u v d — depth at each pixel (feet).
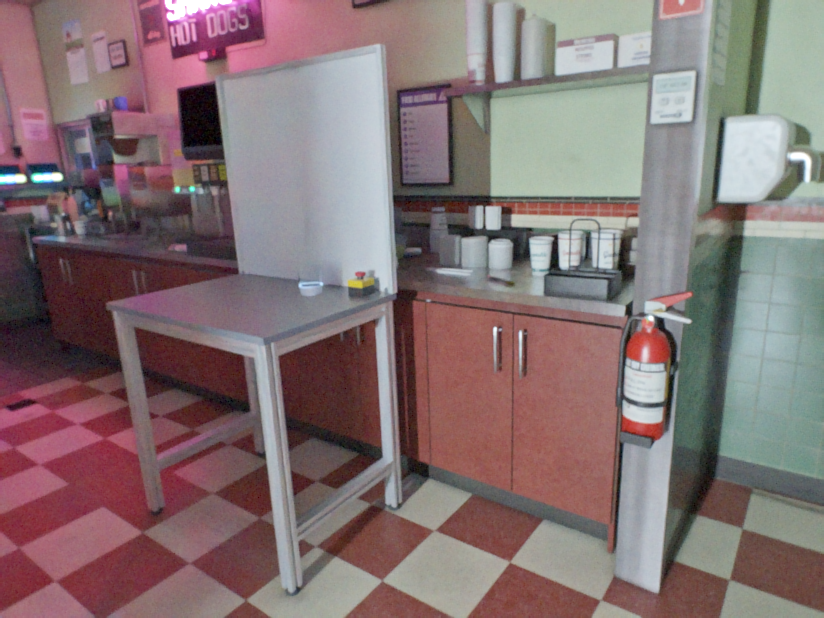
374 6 9.117
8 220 15.822
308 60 6.437
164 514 7.315
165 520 7.189
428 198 9.359
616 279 5.758
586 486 6.170
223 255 9.051
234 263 8.902
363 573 6.125
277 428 5.351
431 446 7.385
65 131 16.478
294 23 10.190
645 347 4.794
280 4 10.280
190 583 6.079
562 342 5.936
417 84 8.987
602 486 6.055
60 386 11.865
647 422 4.932
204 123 8.866
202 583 6.072
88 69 14.645
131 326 6.713
